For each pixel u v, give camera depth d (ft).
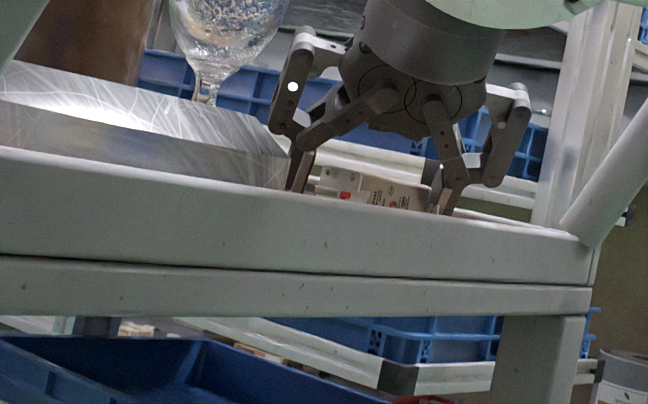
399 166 3.625
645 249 8.284
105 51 2.339
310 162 2.215
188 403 5.058
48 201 1.132
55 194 1.139
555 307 2.275
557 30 4.030
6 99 1.363
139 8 2.422
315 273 1.561
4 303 1.096
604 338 8.270
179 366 5.393
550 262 2.227
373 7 2.059
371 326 3.554
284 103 2.145
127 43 2.399
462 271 1.914
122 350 5.102
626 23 4.097
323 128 2.175
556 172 3.946
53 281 1.148
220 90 4.157
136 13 2.415
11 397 4.373
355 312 1.644
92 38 2.312
